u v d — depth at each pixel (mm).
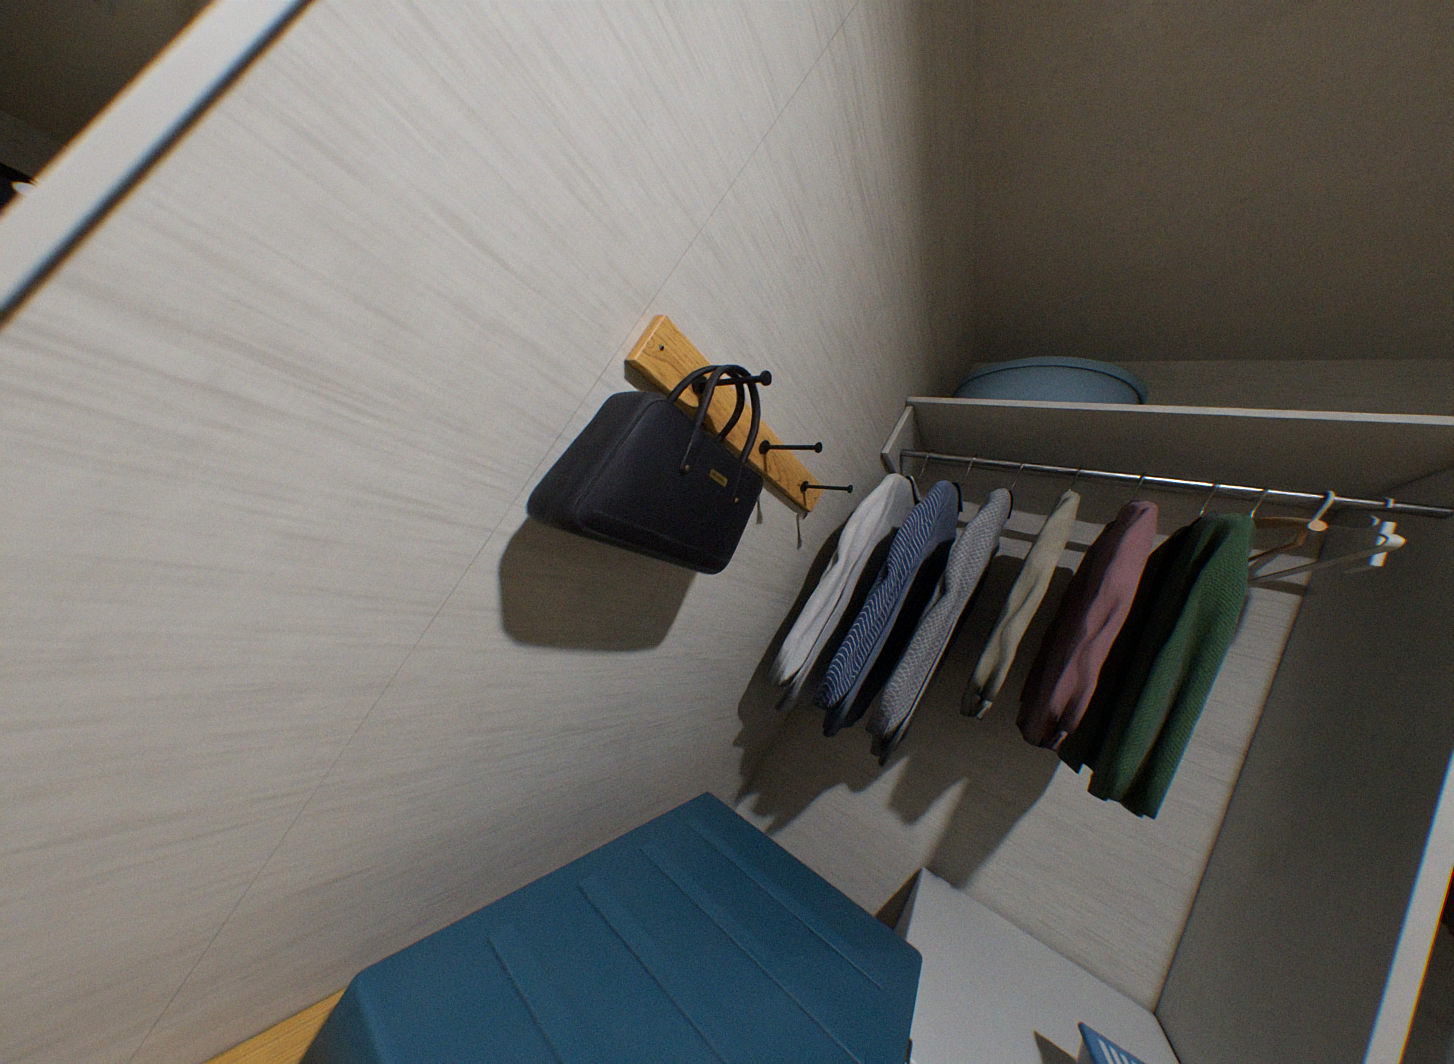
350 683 329
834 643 1045
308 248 233
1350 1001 492
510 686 447
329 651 310
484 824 491
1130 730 581
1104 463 1031
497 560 385
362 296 256
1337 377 999
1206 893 769
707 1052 328
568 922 393
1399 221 732
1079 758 764
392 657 346
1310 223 776
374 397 278
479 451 339
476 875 511
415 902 455
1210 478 944
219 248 211
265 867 330
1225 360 1117
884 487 879
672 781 832
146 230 195
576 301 355
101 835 255
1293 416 701
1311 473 817
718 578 688
